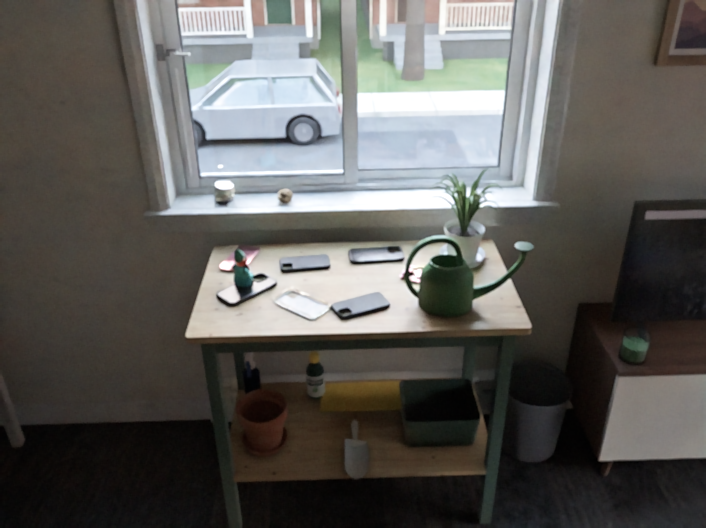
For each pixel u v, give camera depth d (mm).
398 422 2187
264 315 1770
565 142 2057
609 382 2087
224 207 2135
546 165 2081
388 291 1867
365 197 2189
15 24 1839
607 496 2220
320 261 1997
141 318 2339
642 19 1880
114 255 2210
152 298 2299
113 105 1959
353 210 2109
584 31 1892
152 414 2548
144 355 2420
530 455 2335
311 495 2240
